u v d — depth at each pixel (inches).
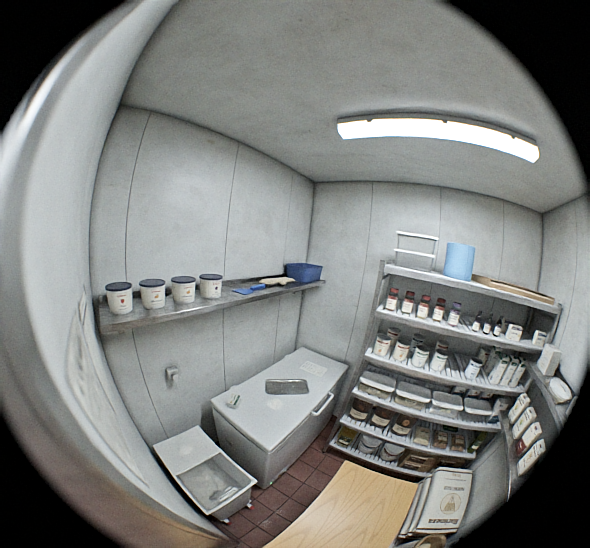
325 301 70.60
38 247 2.65
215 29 7.69
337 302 67.69
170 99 19.90
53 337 3.33
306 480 41.08
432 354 42.47
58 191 3.93
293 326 75.82
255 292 43.23
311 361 66.32
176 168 30.29
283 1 4.40
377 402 42.32
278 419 39.03
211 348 45.62
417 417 34.77
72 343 5.65
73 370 4.48
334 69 14.78
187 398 40.64
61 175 3.78
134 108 18.80
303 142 38.34
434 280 33.97
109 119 12.90
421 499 17.34
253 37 9.90
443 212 43.24
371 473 25.05
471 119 12.86
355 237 61.87
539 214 19.17
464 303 40.97
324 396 48.87
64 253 6.29
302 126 31.35
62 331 4.60
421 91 13.43
